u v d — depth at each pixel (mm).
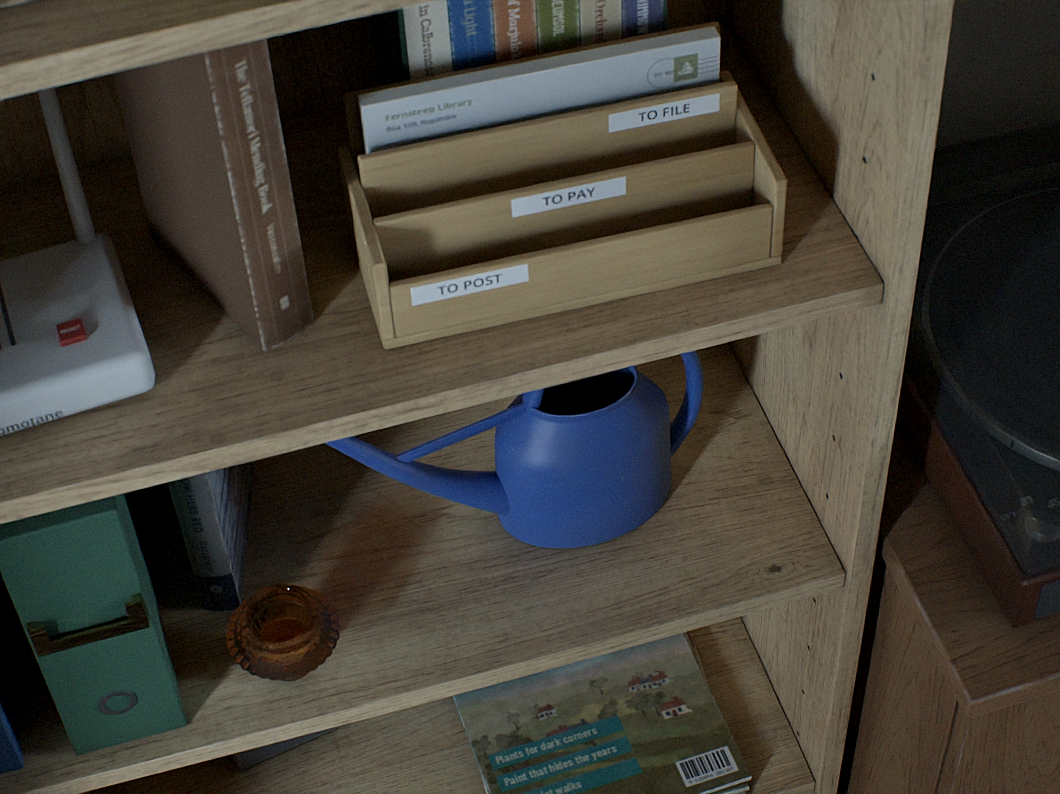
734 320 1160
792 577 1393
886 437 1280
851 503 1345
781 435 1472
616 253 1146
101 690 1269
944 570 1360
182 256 1193
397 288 1120
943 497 1372
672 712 1643
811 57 1204
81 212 1160
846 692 1506
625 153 1185
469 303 1144
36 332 1127
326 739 1659
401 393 1131
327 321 1173
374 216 1169
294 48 1265
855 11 1112
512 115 1159
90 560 1174
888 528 1388
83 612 1207
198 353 1160
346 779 1631
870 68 1112
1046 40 1514
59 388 1104
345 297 1187
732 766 1604
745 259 1178
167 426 1121
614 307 1171
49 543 1152
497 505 1397
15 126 1242
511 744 1628
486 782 1604
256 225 1089
